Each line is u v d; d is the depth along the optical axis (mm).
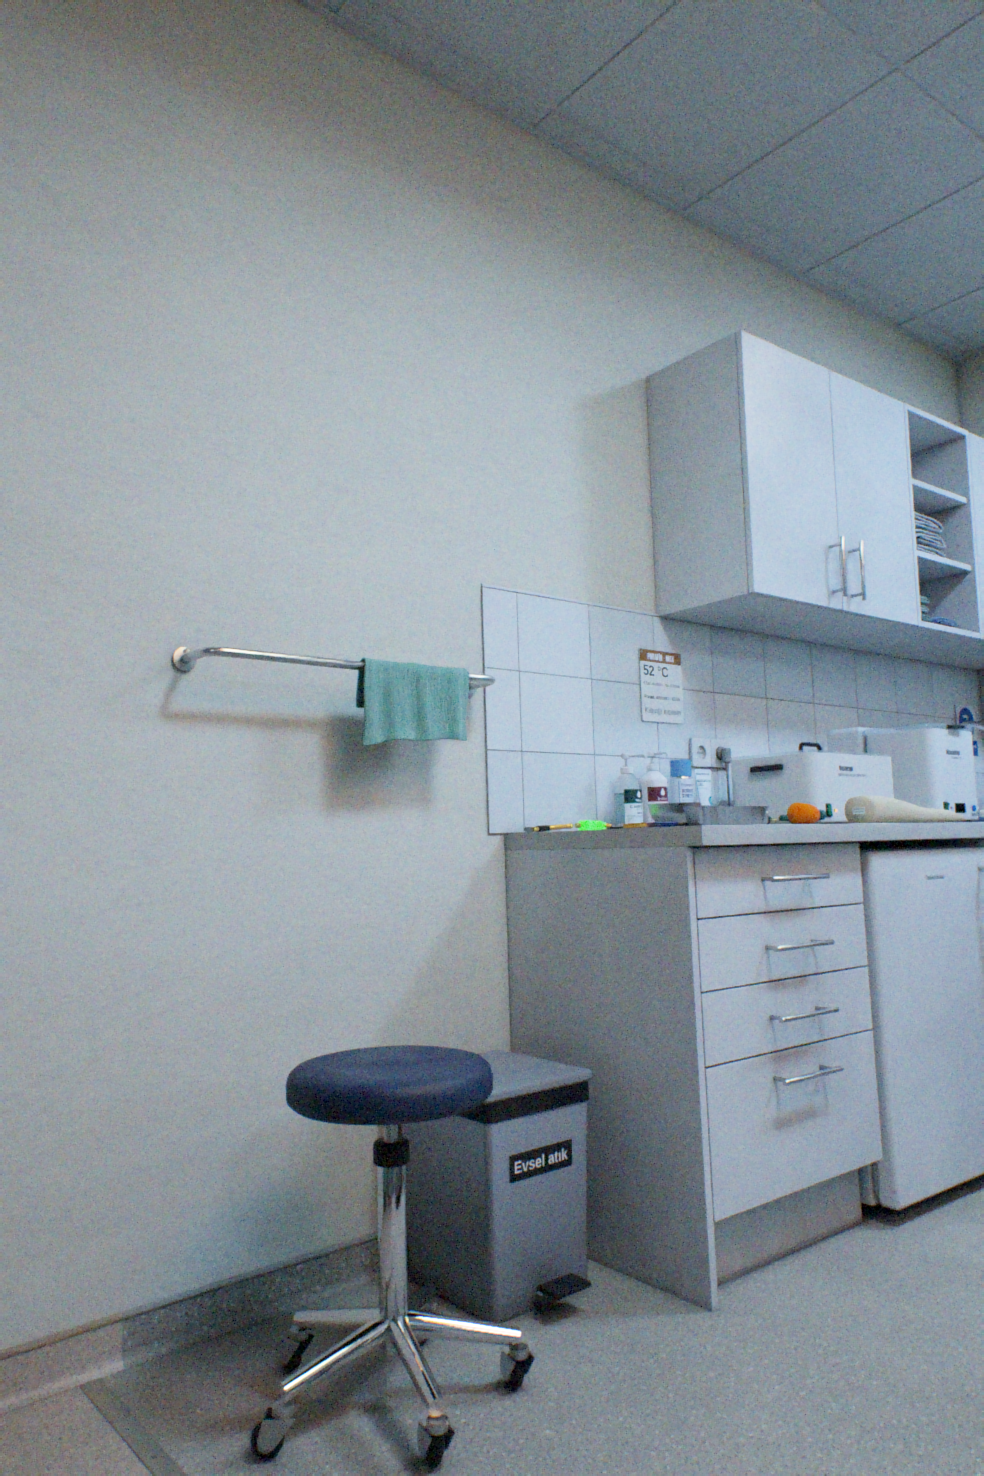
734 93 2658
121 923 1891
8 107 1918
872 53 2550
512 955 2433
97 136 2017
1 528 1831
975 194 3112
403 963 2261
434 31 2431
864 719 3503
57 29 1992
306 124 2324
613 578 2806
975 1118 2570
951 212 3194
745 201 3095
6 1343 1716
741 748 3073
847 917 2354
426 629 2391
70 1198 1794
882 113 2754
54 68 1980
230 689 2070
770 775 2757
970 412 4117
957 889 2634
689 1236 1994
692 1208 1991
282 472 2194
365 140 2423
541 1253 1989
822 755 2693
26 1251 1745
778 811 2733
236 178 2198
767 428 2748
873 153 2908
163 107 2111
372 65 2458
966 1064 2572
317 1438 1574
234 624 2089
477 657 2479
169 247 2086
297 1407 1555
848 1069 2295
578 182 2872
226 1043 1993
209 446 2095
